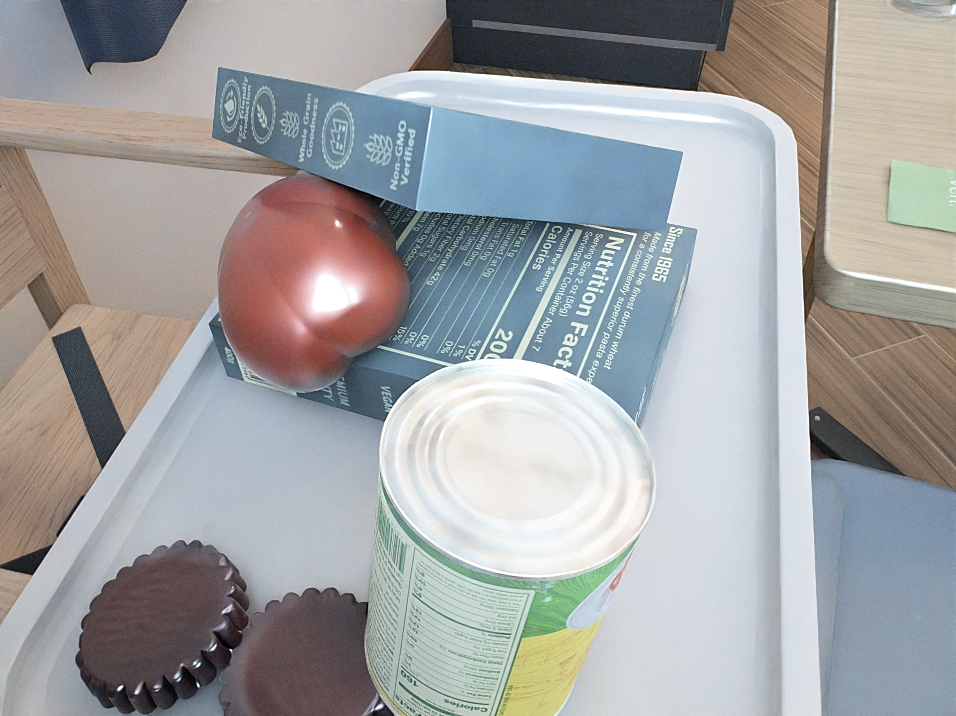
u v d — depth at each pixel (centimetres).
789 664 28.0
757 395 37.9
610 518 22.2
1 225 64.3
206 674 28.2
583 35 203.4
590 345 35.6
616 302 37.4
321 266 30.7
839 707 47.4
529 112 55.4
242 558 33.2
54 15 91.6
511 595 20.9
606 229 41.0
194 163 56.6
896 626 50.6
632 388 33.9
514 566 20.7
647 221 36.8
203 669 28.1
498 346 35.8
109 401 68.3
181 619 29.3
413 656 24.6
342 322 31.0
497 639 22.4
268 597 32.0
